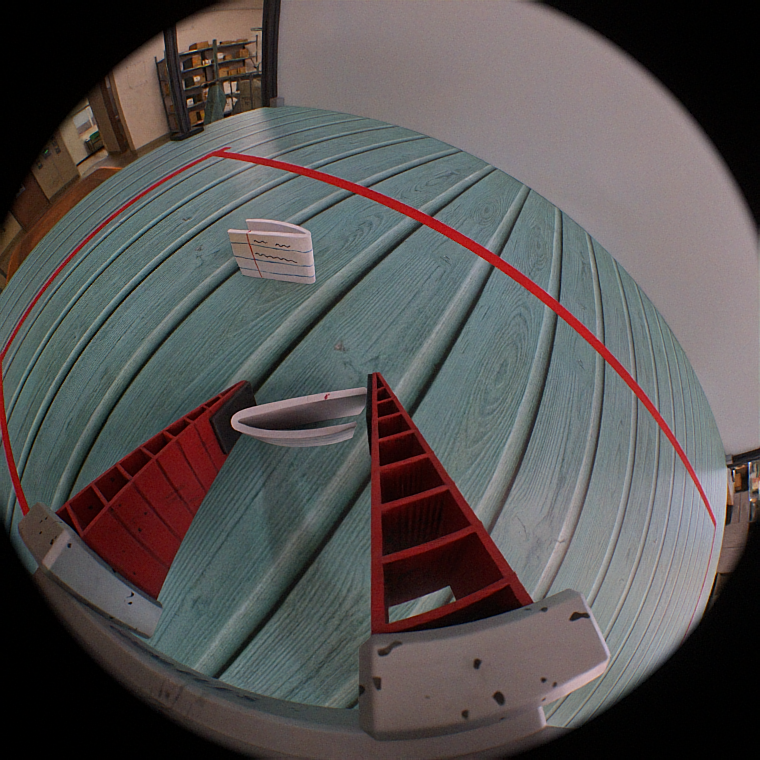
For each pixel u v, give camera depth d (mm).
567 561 103
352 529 99
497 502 114
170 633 51
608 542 110
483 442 125
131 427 92
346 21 138
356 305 144
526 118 215
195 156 209
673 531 119
